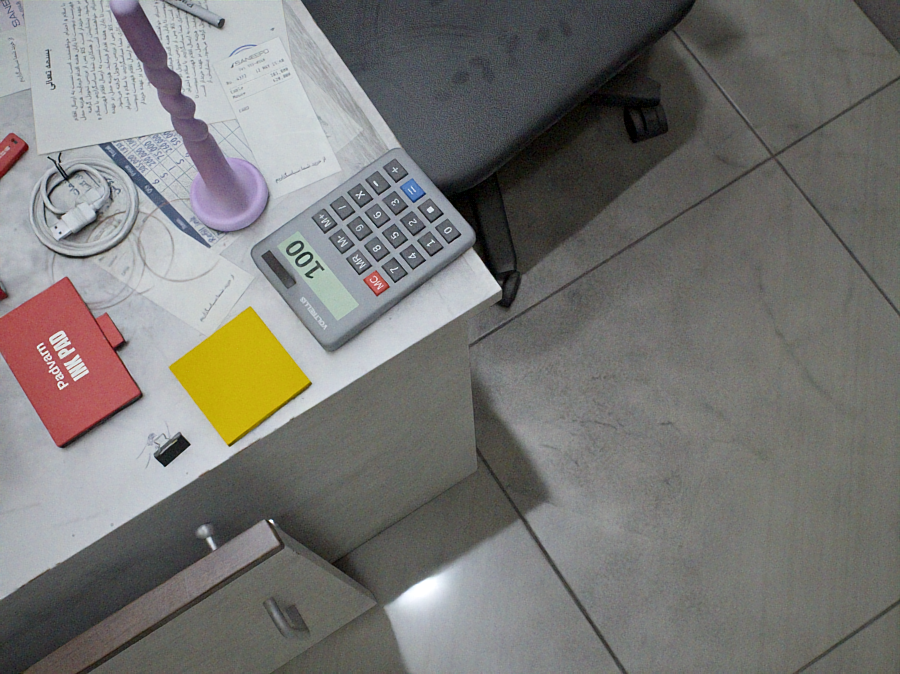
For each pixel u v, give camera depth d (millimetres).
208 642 986
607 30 1325
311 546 1385
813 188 1713
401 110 1301
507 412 1634
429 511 1600
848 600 1550
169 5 971
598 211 1712
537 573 1572
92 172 921
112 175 929
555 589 1566
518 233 1707
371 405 985
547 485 1604
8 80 957
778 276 1677
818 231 1694
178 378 875
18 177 934
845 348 1645
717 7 1799
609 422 1626
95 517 856
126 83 952
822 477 1596
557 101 1309
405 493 1441
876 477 1594
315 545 1394
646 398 1633
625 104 1673
